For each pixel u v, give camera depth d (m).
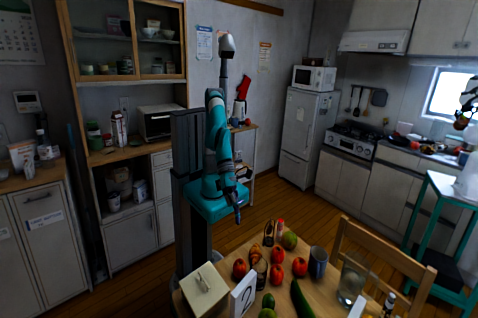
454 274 1.567
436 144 1.979
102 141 1.538
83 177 1.712
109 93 1.661
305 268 0.927
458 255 1.716
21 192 1.159
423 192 1.738
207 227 1.438
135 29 1.419
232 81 2.418
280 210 2.538
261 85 2.731
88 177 1.735
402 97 2.327
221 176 0.663
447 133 2.083
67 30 1.206
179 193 1.197
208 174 1.074
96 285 1.624
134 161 1.924
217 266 0.969
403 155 1.993
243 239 2.109
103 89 1.629
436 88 2.171
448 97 2.126
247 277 0.780
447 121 2.066
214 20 2.084
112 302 1.525
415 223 1.999
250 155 2.950
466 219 1.716
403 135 2.280
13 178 1.197
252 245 1.087
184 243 1.320
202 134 1.212
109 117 1.704
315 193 2.888
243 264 0.912
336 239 1.187
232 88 2.444
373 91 2.545
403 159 1.998
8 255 1.194
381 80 2.462
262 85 2.743
